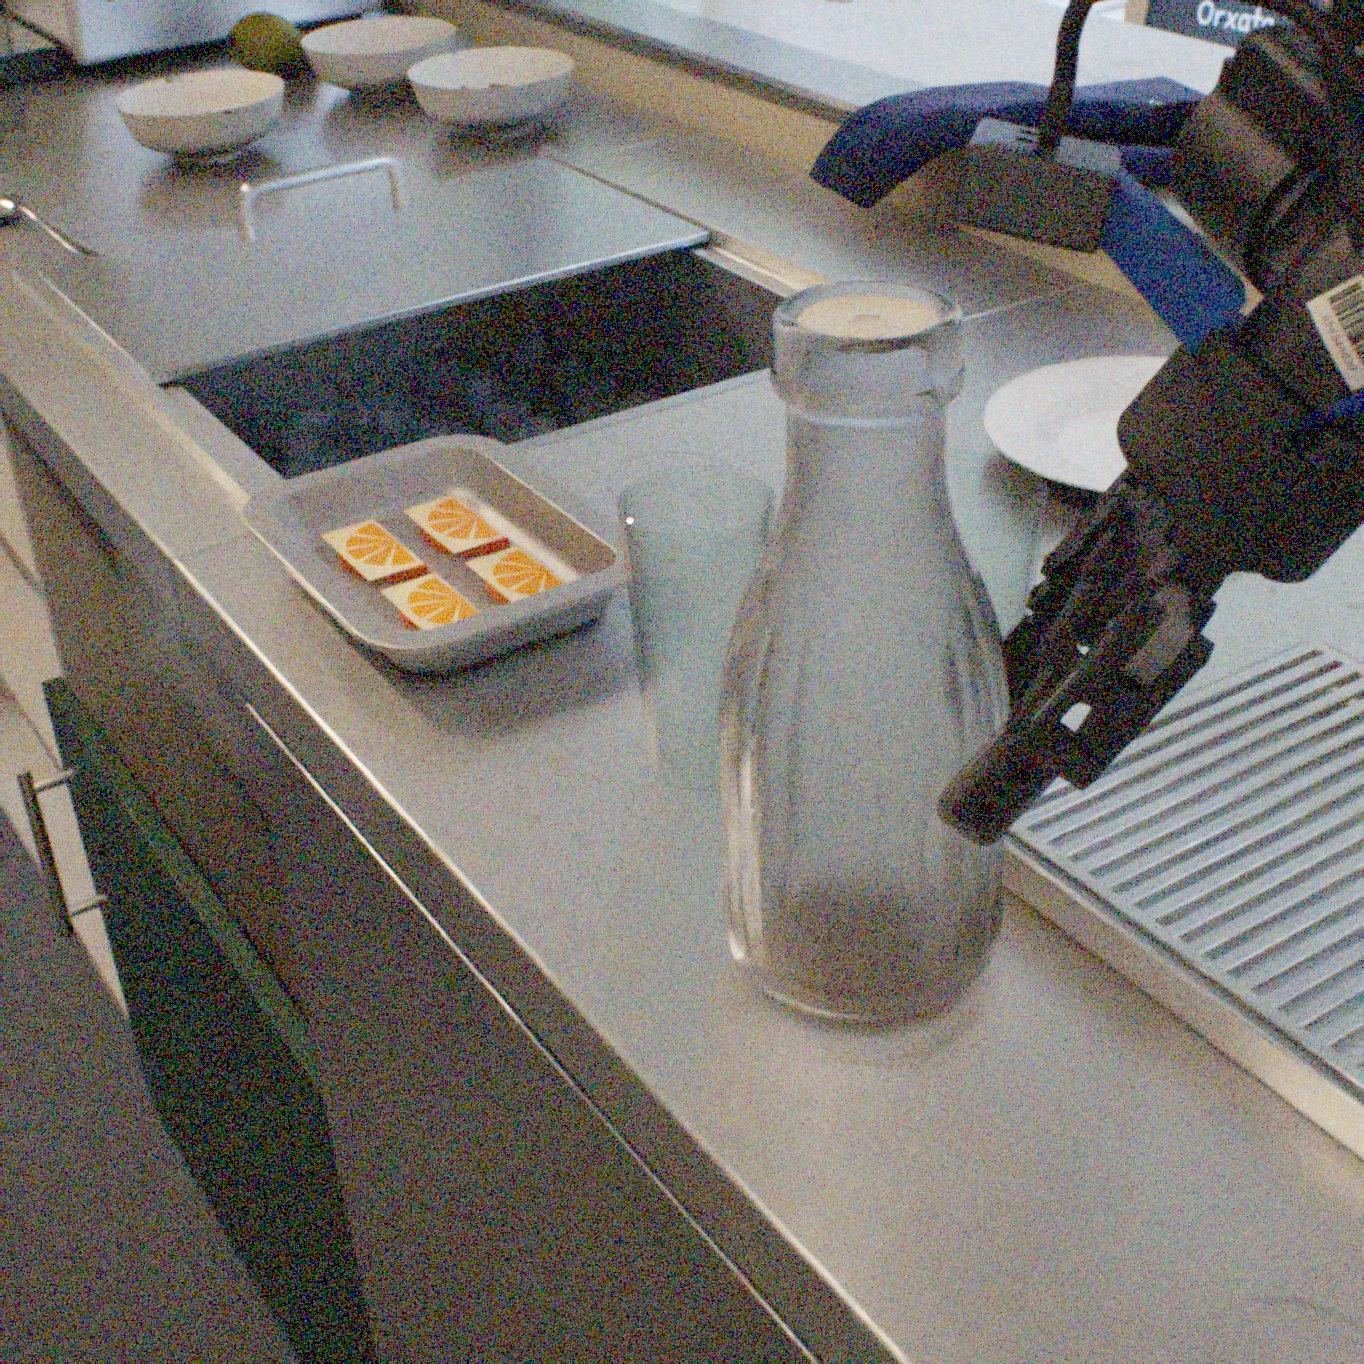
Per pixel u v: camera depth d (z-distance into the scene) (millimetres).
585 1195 736
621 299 1419
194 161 1548
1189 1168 578
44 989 2056
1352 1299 532
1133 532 576
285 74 1789
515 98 1527
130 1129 1870
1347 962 620
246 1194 1453
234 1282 1701
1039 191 517
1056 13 1667
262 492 941
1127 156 1191
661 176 1457
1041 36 1596
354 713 819
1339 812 690
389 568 906
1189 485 531
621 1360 766
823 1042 633
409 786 770
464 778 773
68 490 1445
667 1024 644
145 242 1377
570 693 825
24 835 2110
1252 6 3237
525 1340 883
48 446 1124
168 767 1601
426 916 797
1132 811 696
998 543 927
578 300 1479
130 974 1597
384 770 781
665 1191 661
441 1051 844
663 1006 651
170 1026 1502
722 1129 601
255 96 1603
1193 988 618
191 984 1354
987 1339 527
